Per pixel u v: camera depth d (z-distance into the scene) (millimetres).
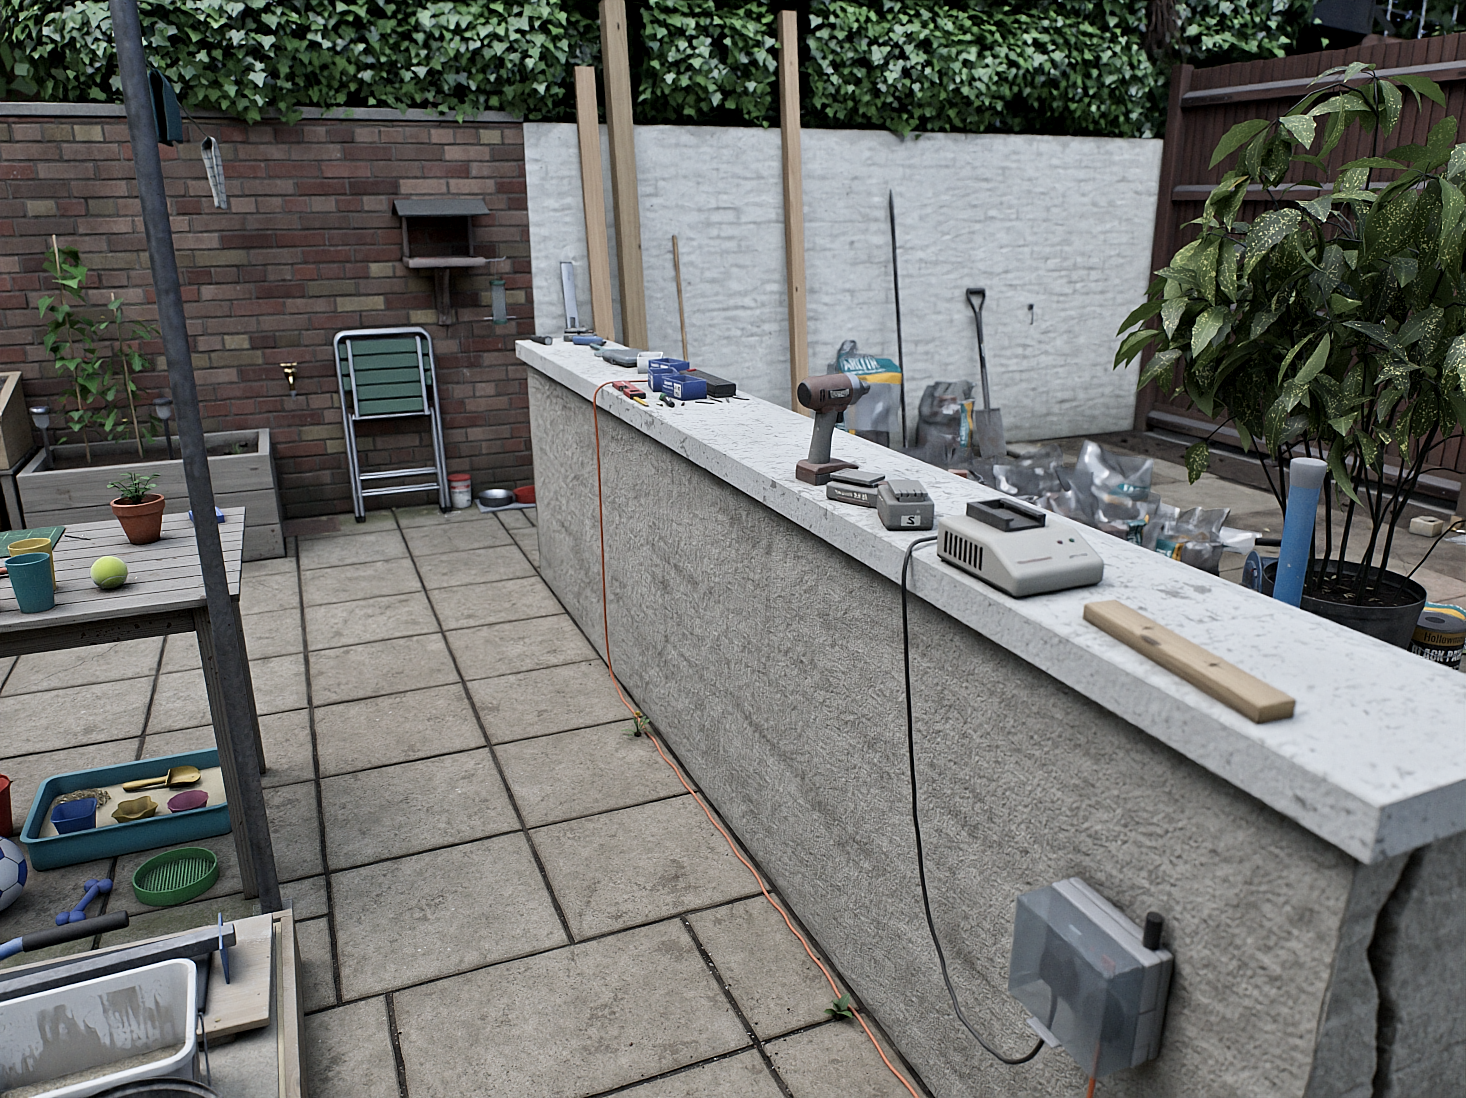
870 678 1820
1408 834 939
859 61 5797
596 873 2410
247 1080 1679
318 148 4748
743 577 2299
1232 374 3093
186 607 2060
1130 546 1649
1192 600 1383
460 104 5043
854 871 1976
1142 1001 1210
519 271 5250
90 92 4344
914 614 1658
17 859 2250
